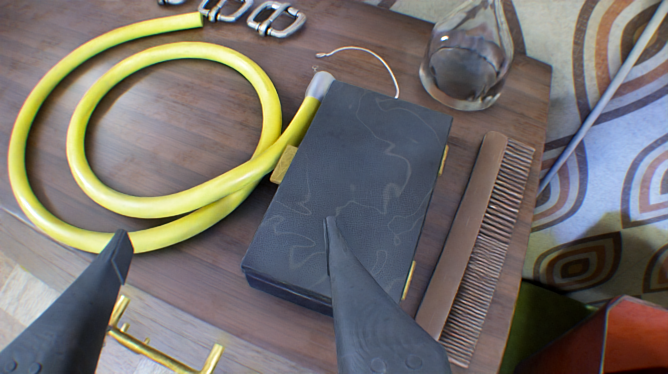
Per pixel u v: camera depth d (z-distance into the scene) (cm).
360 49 37.6
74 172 28.9
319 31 38.6
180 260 27.3
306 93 32.7
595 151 44.4
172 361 32.0
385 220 25.5
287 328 25.5
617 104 38.4
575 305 67.8
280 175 27.5
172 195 27.3
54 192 29.2
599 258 59.0
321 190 26.4
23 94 34.0
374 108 29.8
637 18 30.8
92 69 35.5
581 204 51.9
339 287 15.3
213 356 32.4
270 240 24.6
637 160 42.5
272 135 30.9
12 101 33.6
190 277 26.8
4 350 12.6
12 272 111.8
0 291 108.5
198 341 37.6
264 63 36.3
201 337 33.9
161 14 39.4
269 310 26.0
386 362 12.5
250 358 32.1
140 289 26.3
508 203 30.2
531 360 56.3
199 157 31.3
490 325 26.0
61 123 32.4
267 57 36.6
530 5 34.7
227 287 26.6
